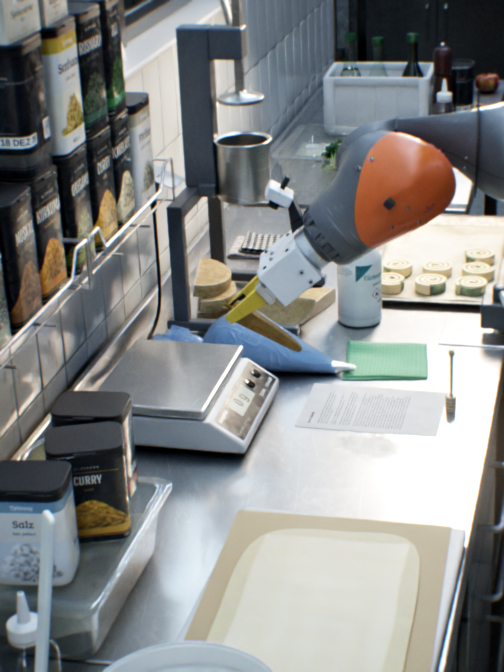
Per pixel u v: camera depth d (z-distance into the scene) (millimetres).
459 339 2566
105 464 1729
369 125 1852
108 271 2550
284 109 3894
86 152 2138
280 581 1811
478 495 2053
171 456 2200
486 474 2370
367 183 1787
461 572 1863
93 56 2142
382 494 2063
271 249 1913
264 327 1928
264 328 1928
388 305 2743
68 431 1767
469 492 2058
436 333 2606
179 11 3142
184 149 2636
